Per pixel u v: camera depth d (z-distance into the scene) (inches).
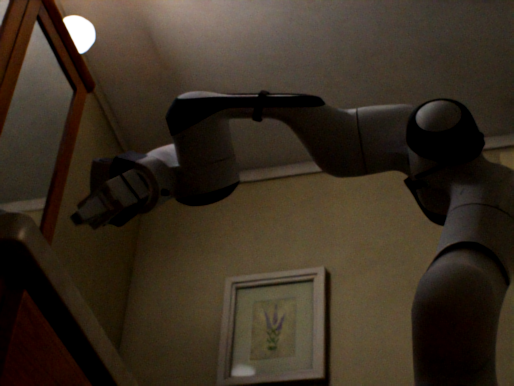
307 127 63.73
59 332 37.50
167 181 65.22
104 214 60.18
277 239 105.03
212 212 109.87
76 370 37.26
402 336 93.50
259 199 109.40
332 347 94.62
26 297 34.07
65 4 96.47
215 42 98.99
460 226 55.65
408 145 60.14
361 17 95.80
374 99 103.50
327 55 99.48
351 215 104.67
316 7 95.20
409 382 90.17
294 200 108.03
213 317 100.42
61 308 36.33
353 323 95.80
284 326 97.33
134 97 105.02
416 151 59.47
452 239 55.22
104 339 39.33
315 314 96.72
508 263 54.63
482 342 50.19
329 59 99.85
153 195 64.49
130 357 99.72
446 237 55.86
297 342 95.66
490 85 101.29
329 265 101.08
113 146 106.38
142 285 105.49
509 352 89.65
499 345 90.36
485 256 53.57
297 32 97.54
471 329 49.29
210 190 65.30
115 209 60.60
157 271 106.25
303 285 99.93
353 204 105.59
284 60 100.24
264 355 95.70
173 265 106.24
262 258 103.85
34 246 34.35
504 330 91.24
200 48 99.65
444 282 49.59
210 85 103.23
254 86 103.02
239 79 102.42
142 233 110.41
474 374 51.92
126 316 103.28
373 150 62.96
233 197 110.57
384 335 94.06
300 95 65.35
